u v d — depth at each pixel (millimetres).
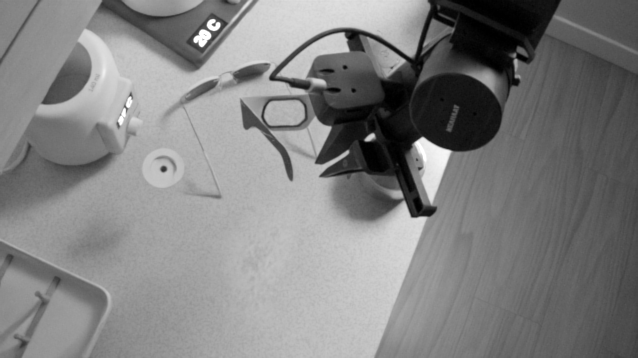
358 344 867
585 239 1899
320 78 531
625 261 1887
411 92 567
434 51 527
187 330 857
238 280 881
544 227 1901
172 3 937
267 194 919
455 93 484
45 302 839
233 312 868
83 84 904
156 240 889
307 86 520
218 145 935
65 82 903
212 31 963
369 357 863
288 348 859
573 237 1898
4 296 846
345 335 869
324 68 536
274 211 912
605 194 1946
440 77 480
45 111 789
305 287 884
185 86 958
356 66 544
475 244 1872
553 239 1892
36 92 397
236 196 915
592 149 1987
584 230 1907
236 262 888
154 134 933
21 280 854
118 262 876
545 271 1862
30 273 858
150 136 932
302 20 1004
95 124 829
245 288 878
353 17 1012
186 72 965
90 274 869
